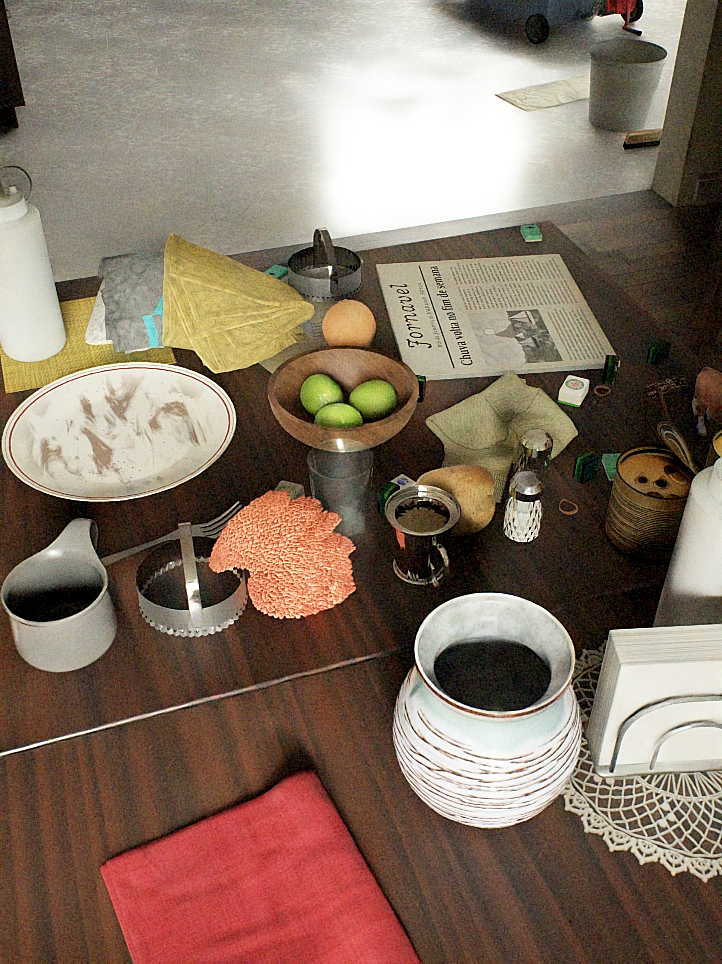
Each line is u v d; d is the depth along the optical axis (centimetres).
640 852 79.4
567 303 140.9
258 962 72.5
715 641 78.5
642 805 82.5
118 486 111.1
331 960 72.4
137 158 369.8
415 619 97.8
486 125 393.6
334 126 392.8
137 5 513.4
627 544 103.5
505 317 138.1
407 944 72.9
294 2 517.5
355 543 105.8
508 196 345.8
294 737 87.5
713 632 79.2
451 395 125.8
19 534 106.8
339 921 74.2
